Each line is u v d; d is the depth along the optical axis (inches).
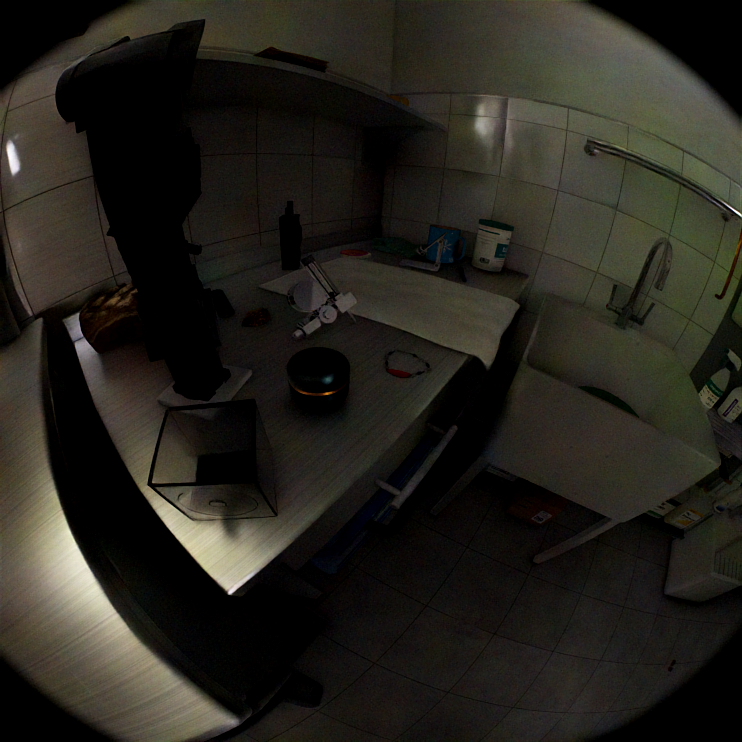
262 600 13.65
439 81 21.52
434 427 16.20
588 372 30.85
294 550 8.33
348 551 21.78
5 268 8.80
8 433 4.91
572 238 27.26
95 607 2.36
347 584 31.69
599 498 19.73
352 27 12.96
